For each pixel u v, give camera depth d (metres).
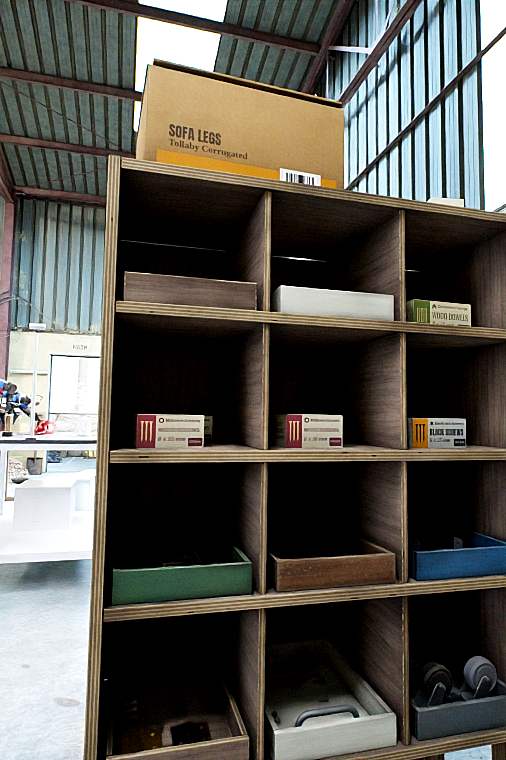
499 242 0.789
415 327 0.691
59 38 5.901
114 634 0.803
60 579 3.061
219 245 0.871
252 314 0.630
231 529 0.778
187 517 0.847
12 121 7.072
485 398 0.807
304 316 0.649
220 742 0.590
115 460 0.573
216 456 0.605
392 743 0.645
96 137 7.423
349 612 0.812
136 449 0.602
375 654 0.726
